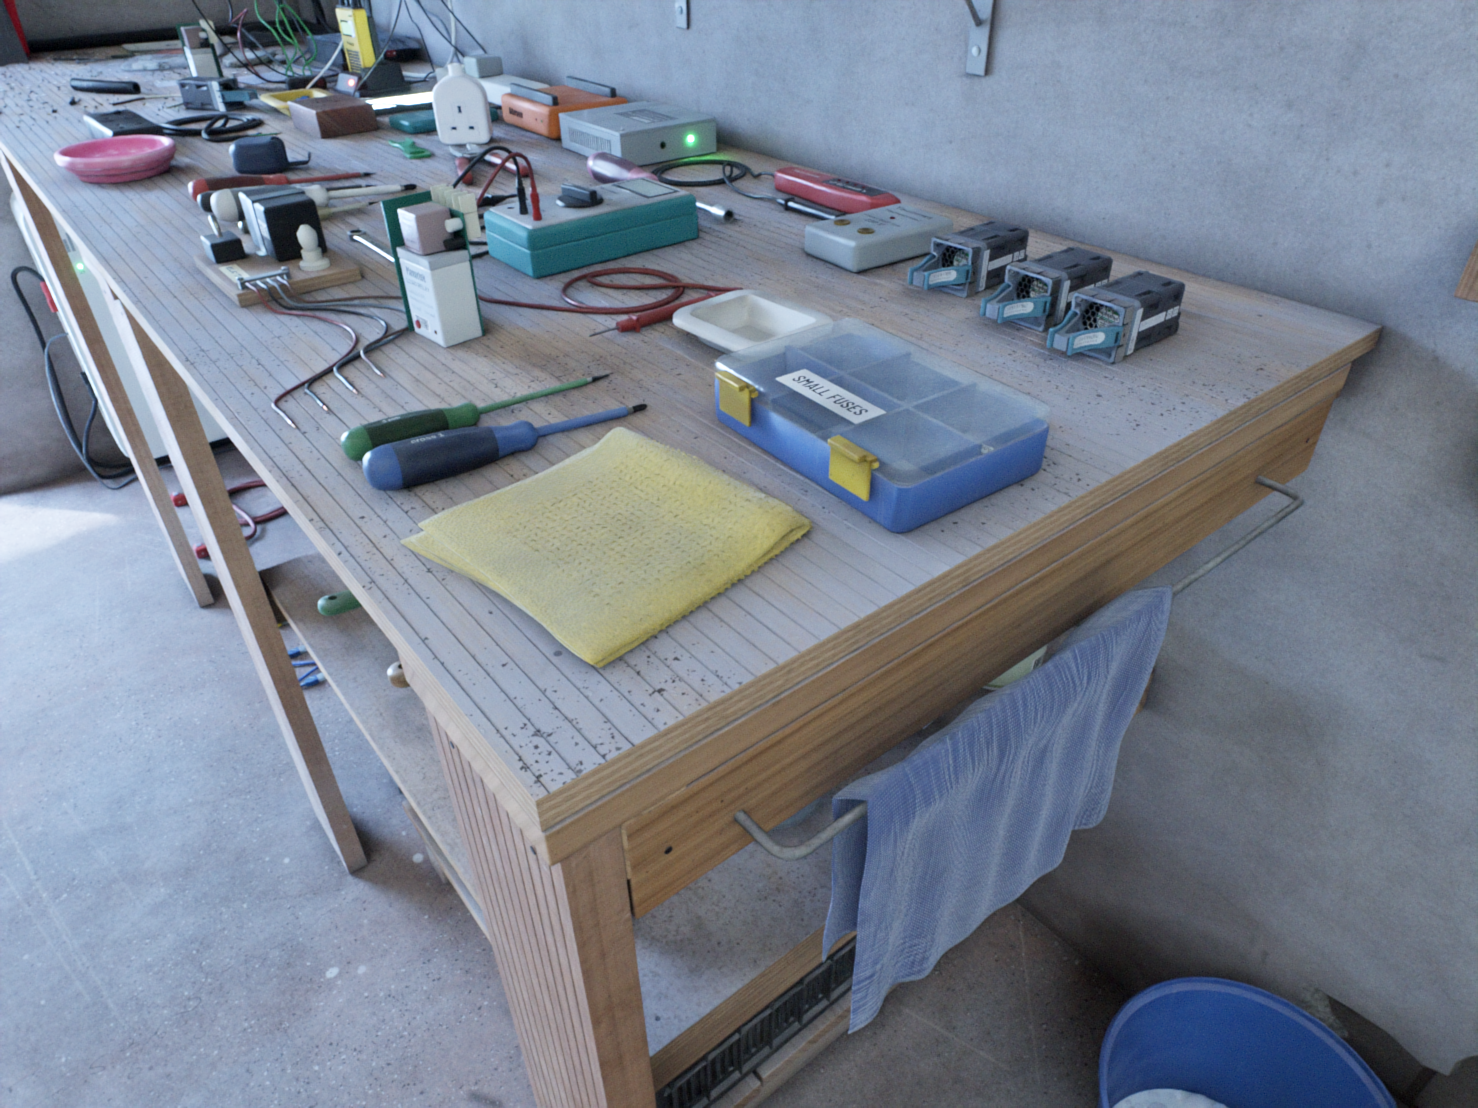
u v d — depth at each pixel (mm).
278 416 614
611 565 464
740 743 421
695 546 475
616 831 396
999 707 489
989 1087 1145
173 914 1350
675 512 501
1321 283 742
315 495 534
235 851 1436
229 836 1459
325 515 517
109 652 1813
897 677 487
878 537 494
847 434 515
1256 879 1005
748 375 558
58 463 2332
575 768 368
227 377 664
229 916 1346
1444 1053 908
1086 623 566
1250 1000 973
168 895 1375
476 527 490
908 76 969
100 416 2343
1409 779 834
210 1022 1222
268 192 837
